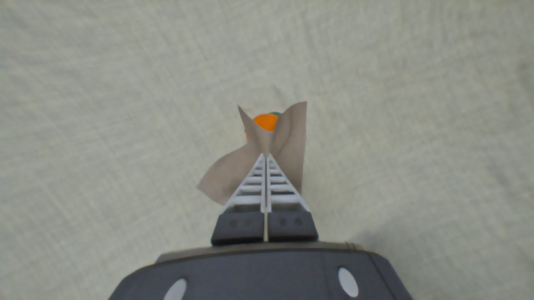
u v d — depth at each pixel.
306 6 0.221
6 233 0.187
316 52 0.223
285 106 0.218
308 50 0.222
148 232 0.198
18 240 0.188
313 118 0.223
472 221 0.249
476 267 0.248
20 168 0.187
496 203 0.252
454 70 0.246
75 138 0.190
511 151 0.254
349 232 0.230
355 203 0.231
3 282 0.188
